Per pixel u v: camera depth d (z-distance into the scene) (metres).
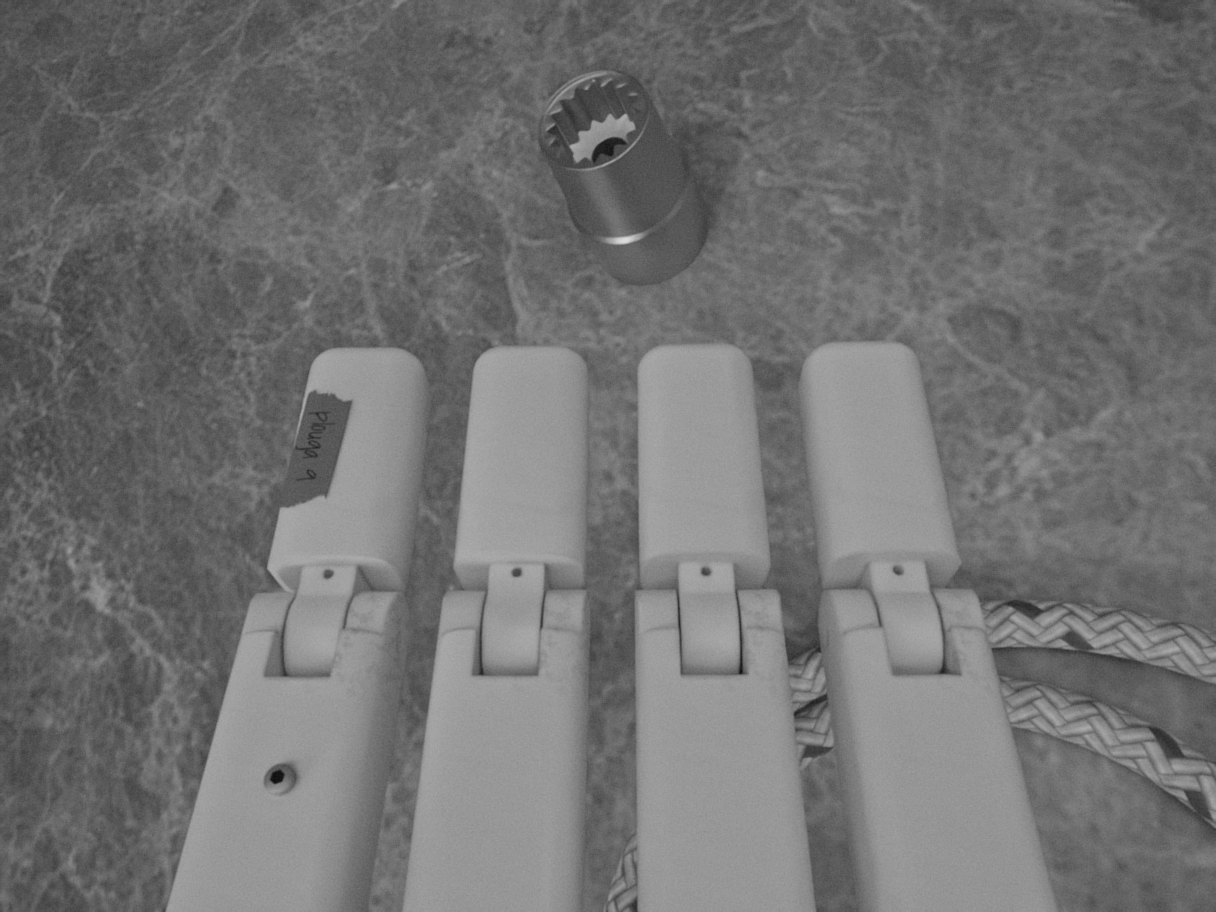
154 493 0.265
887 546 0.098
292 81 0.303
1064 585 0.186
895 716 0.087
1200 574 0.179
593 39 0.269
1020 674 0.183
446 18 0.290
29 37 0.355
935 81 0.231
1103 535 0.186
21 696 0.256
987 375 0.203
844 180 0.230
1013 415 0.199
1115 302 0.200
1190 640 0.168
